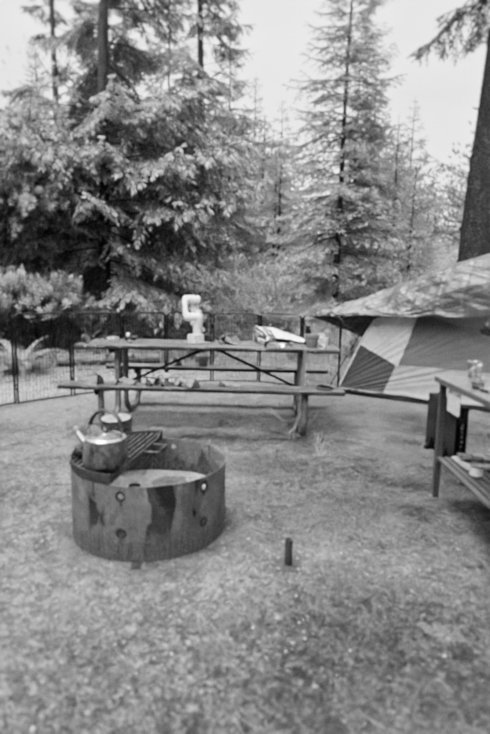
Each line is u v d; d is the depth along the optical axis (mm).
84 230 9227
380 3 11269
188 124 9536
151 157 9248
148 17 9461
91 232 9311
